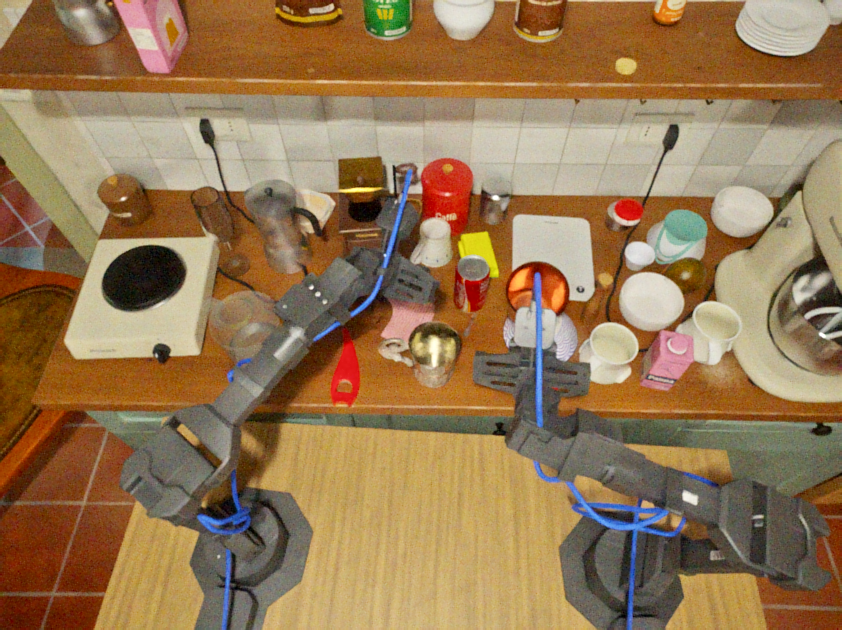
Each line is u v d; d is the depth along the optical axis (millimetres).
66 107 1190
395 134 1231
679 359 1013
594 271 1262
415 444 1177
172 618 1014
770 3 921
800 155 1266
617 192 1367
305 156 1287
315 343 1166
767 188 1351
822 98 897
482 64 904
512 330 1152
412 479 1139
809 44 885
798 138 1227
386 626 1007
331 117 1197
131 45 925
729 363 1145
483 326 1188
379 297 1225
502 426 1278
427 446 1175
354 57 913
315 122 1208
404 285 864
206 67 898
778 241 1120
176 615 1016
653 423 1247
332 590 1036
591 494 1125
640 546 944
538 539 1082
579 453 649
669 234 1255
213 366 1138
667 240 1256
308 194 1338
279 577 1039
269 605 1020
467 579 1046
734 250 1292
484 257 1230
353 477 1141
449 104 1165
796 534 674
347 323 1191
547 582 1044
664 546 896
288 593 1033
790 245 1090
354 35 943
